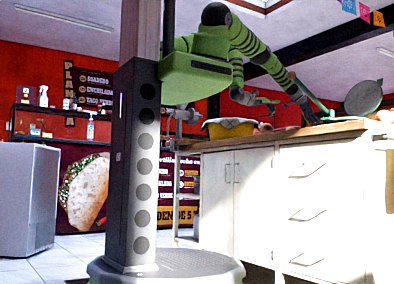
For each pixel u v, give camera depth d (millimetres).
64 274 2250
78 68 6079
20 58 5676
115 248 1370
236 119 2299
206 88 1499
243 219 2056
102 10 4535
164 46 1556
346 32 4677
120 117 1436
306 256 1671
